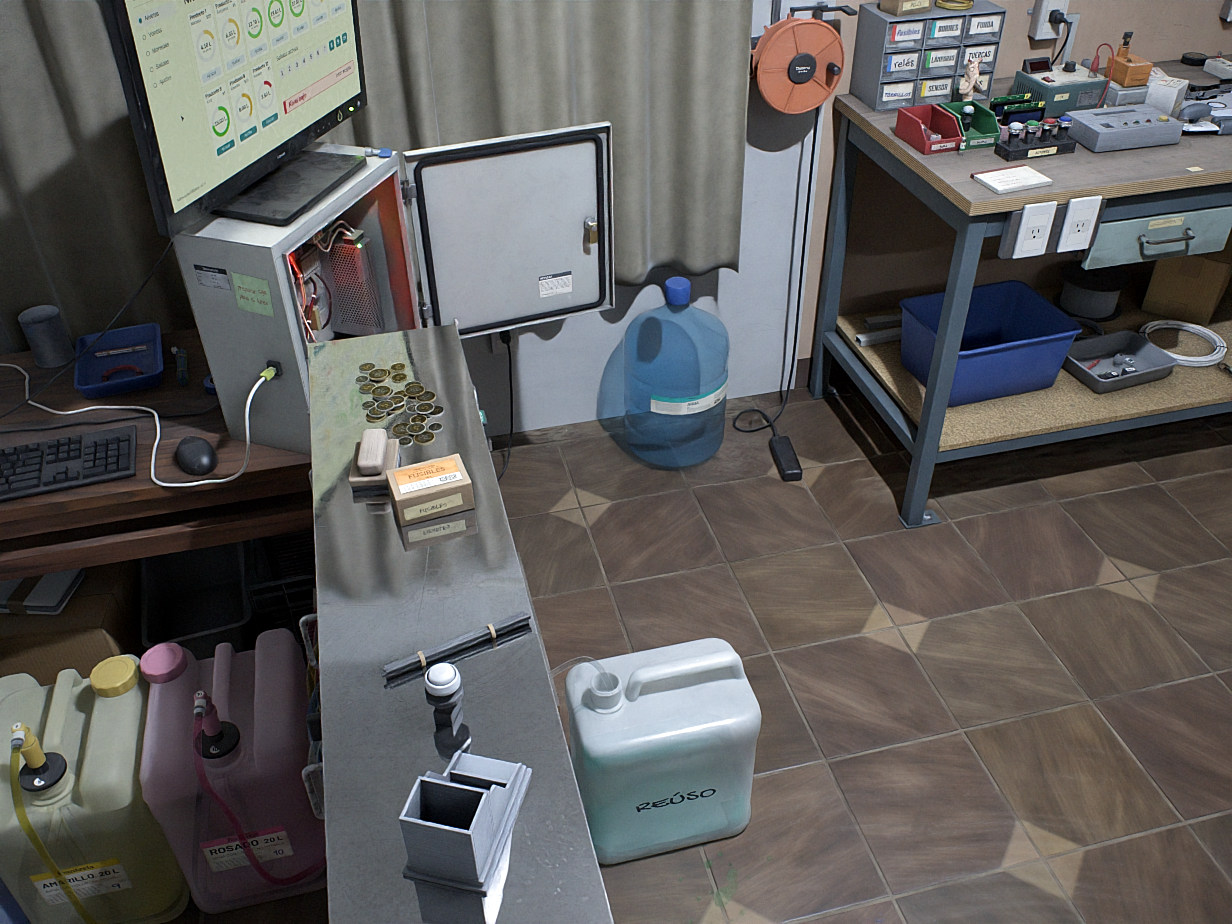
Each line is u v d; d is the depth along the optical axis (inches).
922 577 95.55
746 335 114.20
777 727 82.53
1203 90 95.93
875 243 111.21
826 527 101.18
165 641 83.86
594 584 95.52
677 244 101.58
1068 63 94.26
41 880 64.77
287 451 72.71
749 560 97.70
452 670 37.95
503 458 110.72
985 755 80.11
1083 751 80.27
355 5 72.30
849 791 77.79
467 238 79.81
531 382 111.03
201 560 94.42
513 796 35.94
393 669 40.48
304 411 69.88
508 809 35.54
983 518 101.87
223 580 96.15
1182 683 85.35
